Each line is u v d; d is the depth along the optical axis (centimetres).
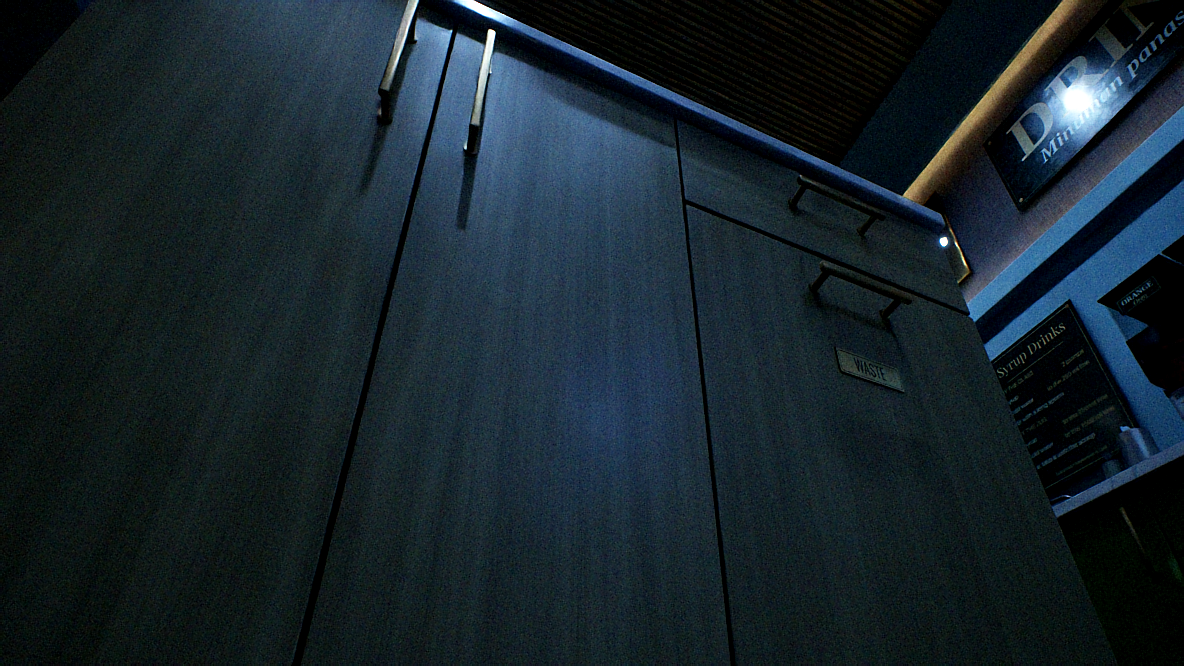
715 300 63.8
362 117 57.1
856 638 49.3
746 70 364.0
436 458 43.0
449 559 39.8
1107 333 224.6
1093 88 243.0
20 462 33.4
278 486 38.0
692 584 45.9
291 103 54.5
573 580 42.4
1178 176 210.8
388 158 55.7
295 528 37.2
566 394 50.2
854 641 49.0
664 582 45.1
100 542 33.0
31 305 37.7
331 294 46.3
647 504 47.9
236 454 38.0
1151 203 217.7
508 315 52.0
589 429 49.3
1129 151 227.7
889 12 336.2
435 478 42.2
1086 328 232.3
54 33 197.2
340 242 49.0
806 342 66.3
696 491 50.4
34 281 38.4
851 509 56.3
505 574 40.8
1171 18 219.2
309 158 52.1
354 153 54.4
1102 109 238.0
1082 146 243.3
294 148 52.0
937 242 91.0
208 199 46.3
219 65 53.4
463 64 67.3
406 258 50.8
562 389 50.3
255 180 48.8
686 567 46.4
